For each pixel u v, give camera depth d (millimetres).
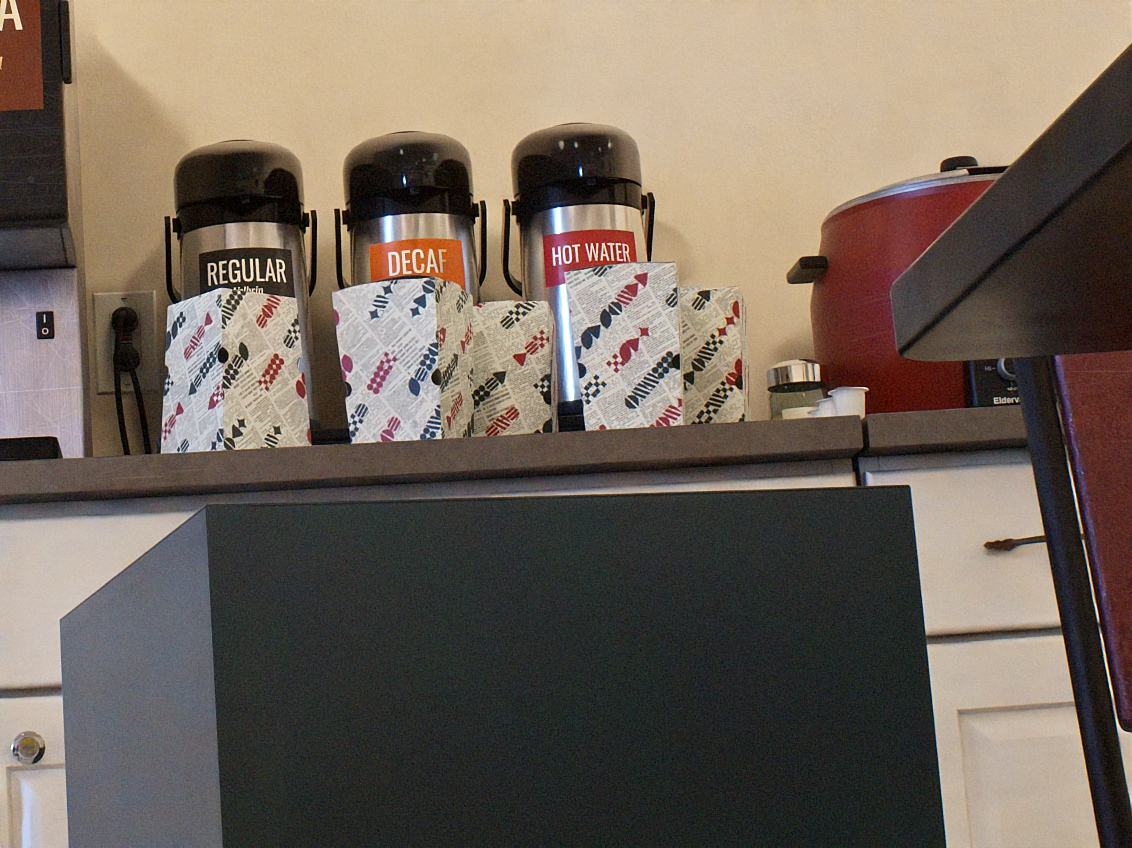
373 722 1479
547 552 1520
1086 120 967
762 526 1546
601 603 1518
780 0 3433
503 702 1494
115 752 1744
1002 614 2576
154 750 1624
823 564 1547
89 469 2585
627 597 1522
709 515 1542
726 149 3385
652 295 2670
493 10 3431
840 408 2640
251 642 1479
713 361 2777
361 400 2689
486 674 1497
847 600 1544
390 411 2676
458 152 3152
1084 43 3418
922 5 3431
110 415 3304
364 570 1500
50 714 2557
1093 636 1477
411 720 1483
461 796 1477
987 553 2591
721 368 2774
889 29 3423
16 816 2540
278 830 1455
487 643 1501
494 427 2790
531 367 2795
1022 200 1046
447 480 2628
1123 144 931
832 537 1552
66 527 2602
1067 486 1520
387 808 1468
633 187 3152
